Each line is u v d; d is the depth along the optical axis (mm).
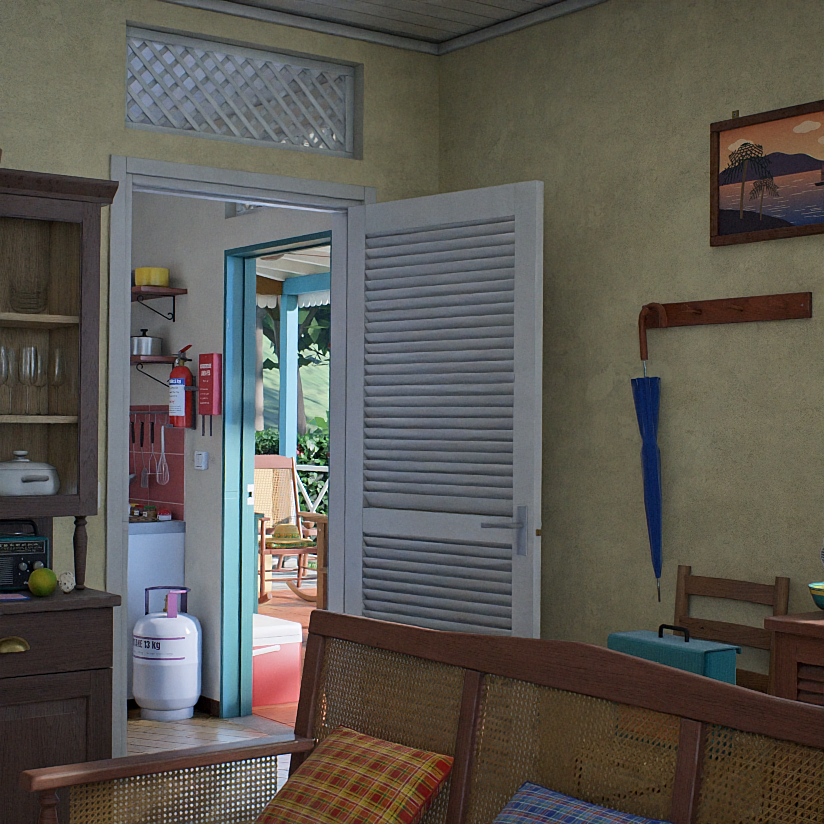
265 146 4842
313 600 10631
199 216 6675
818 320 3845
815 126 3847
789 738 2156
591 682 2507
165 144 4562
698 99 4199
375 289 4882
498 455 4464
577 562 4591
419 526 4697
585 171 4583
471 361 4573
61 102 4355
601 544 4504
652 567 4326
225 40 4723
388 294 4823
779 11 3961
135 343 6786
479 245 4548
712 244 4121
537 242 4370
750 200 4025
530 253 4379
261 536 10251
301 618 9763
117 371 4448
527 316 4384
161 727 6235
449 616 4613
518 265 4412
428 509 4712
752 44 4038
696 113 4205
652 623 4323
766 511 3979
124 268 4463
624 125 4444
